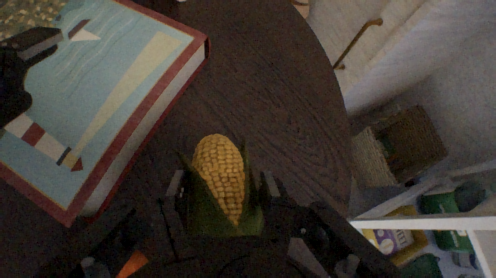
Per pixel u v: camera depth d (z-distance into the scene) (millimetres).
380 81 576
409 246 624
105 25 195
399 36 382
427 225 369
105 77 180
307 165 226
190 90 231
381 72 513
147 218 113
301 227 122
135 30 197
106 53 186
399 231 616
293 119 238
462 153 660
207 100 230
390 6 383
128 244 111
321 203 122
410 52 451
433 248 635
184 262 72
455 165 693
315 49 272
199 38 204
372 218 540
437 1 299
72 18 192
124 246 109
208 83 236
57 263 72
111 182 184
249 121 230
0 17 182
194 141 217
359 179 799
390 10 386
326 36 597
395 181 629
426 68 602
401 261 564
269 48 262
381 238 604
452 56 575
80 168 156
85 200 150
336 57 590
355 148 768
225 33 259
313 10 607
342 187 225
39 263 164
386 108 924
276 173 219
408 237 619
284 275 79
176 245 82
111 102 174
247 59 252
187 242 84
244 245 93
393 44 400
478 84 561
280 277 68
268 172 162
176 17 257
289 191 216
